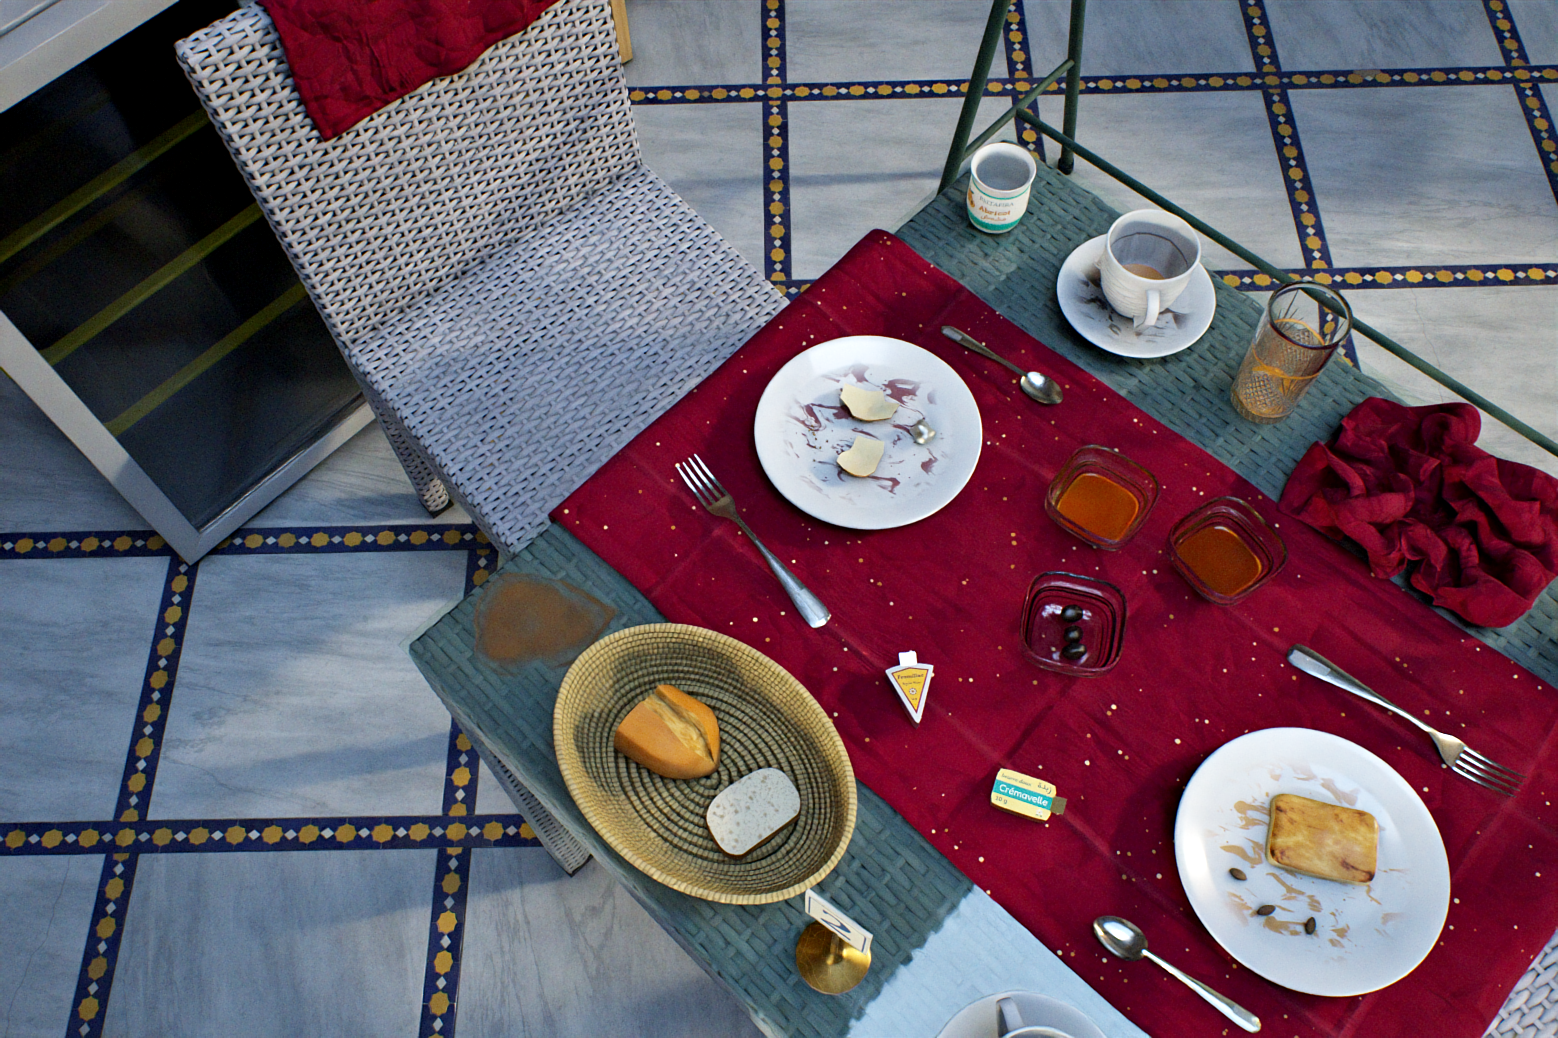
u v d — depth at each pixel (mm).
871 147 2353
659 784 1040
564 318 1639
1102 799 1036
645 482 1173
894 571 1131
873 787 1044
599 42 1573
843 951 975
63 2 1335
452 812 1811
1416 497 1125
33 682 1912
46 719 1885
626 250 1686
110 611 1962
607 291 1661
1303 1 2499
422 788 1827
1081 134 2356
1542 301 2169
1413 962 956
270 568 1989
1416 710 1065
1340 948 972
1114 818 1029
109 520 2033
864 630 1107
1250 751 1035
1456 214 2256
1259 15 2485
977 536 1145
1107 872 1010
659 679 1077
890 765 1052
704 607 1119
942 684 1083
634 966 1712
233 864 1784
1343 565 1125
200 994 1707
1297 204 2273
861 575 1130
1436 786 1036
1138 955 977
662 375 1598
